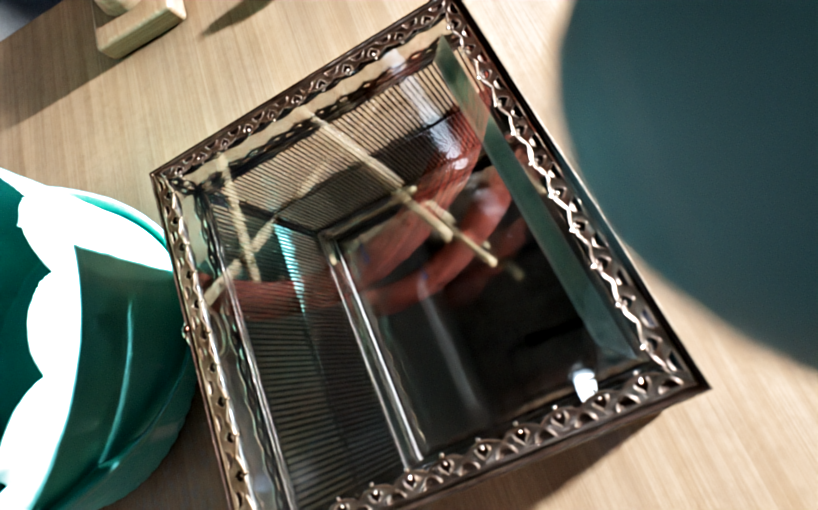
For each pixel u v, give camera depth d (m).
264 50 0.396
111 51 0.439
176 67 0.425
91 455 0.268
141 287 0.309
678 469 0.235
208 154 0.253
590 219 0.182
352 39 0.369
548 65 0.311
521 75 0.316
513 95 0.205
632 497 0.238
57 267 0.259
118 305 0.286
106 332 0.273
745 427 0.231
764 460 0.225
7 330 0.405
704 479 0.231
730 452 0.230
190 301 0.233
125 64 0.448
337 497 0.186
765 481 0.223
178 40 0.433
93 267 0.281
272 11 0.404
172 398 0.299
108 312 0.278
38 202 0.278
